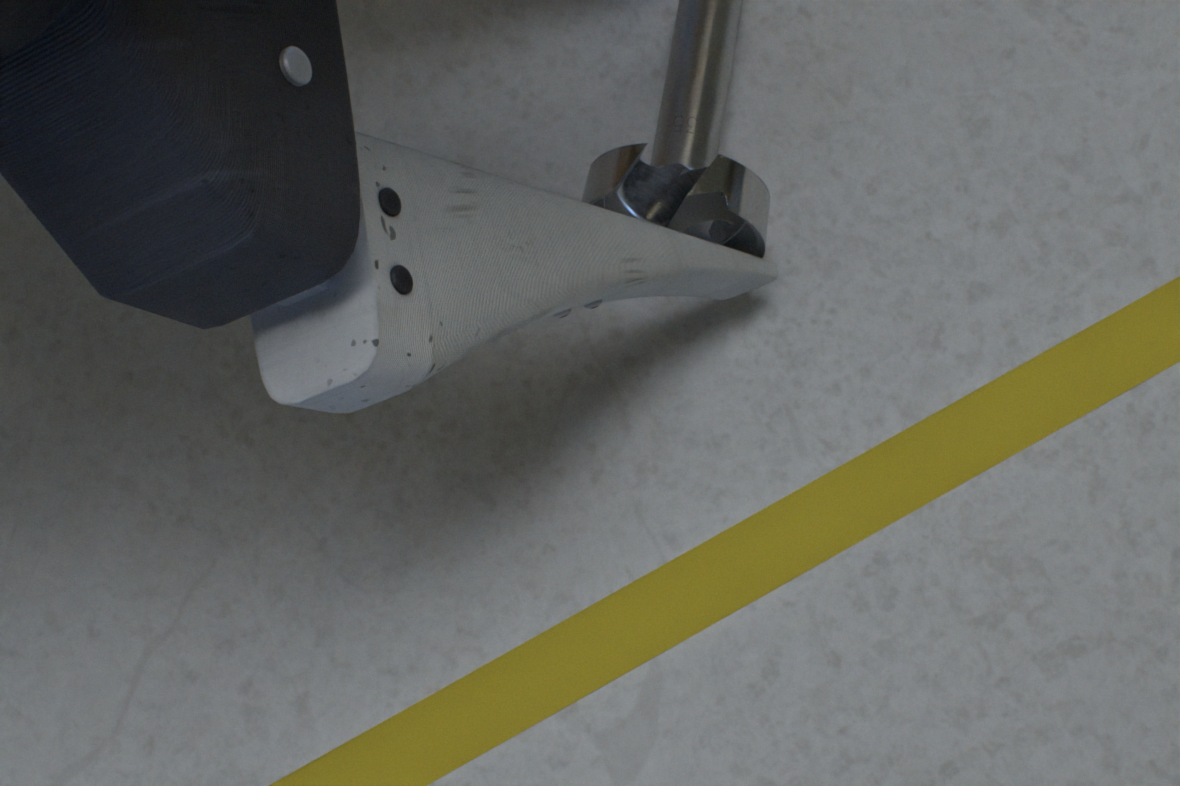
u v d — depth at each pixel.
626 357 0.488
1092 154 0.496
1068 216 0.493
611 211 0.435
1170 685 0.471
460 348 0.386
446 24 0.506
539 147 0.499
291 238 0.354
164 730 0.473
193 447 0.486
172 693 0.475
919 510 0.480
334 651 0.476
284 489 0.484
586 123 0.500
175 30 0.341
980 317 0.489
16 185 0.358
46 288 0.494
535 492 0.482
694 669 0.474
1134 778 0.467
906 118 0.499
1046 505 0.480
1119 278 0.490
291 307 0.380
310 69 0.359
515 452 0.484
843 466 0.482
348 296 0.374
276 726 0.473
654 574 0.478
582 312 0.491
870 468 0.482
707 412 0.485
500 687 0.473
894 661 0.473
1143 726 0.469
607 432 0.485
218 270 0.357
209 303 0.368
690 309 0.490
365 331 0.371
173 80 0.340
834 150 0.498
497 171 0.498
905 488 0.481
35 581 0.480
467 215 0.395
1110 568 0.476
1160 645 0.473
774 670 0.473
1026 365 0.486
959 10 0.504
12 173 0.356
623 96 0.501
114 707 0.474
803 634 0.475
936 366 0.487
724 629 0.475
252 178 0.347
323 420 0.487
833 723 0.470
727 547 0.479
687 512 0.481
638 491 0.482
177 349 0.491
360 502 0.483
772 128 0.499
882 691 0.472
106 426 0.487
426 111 0.502
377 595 0.478
